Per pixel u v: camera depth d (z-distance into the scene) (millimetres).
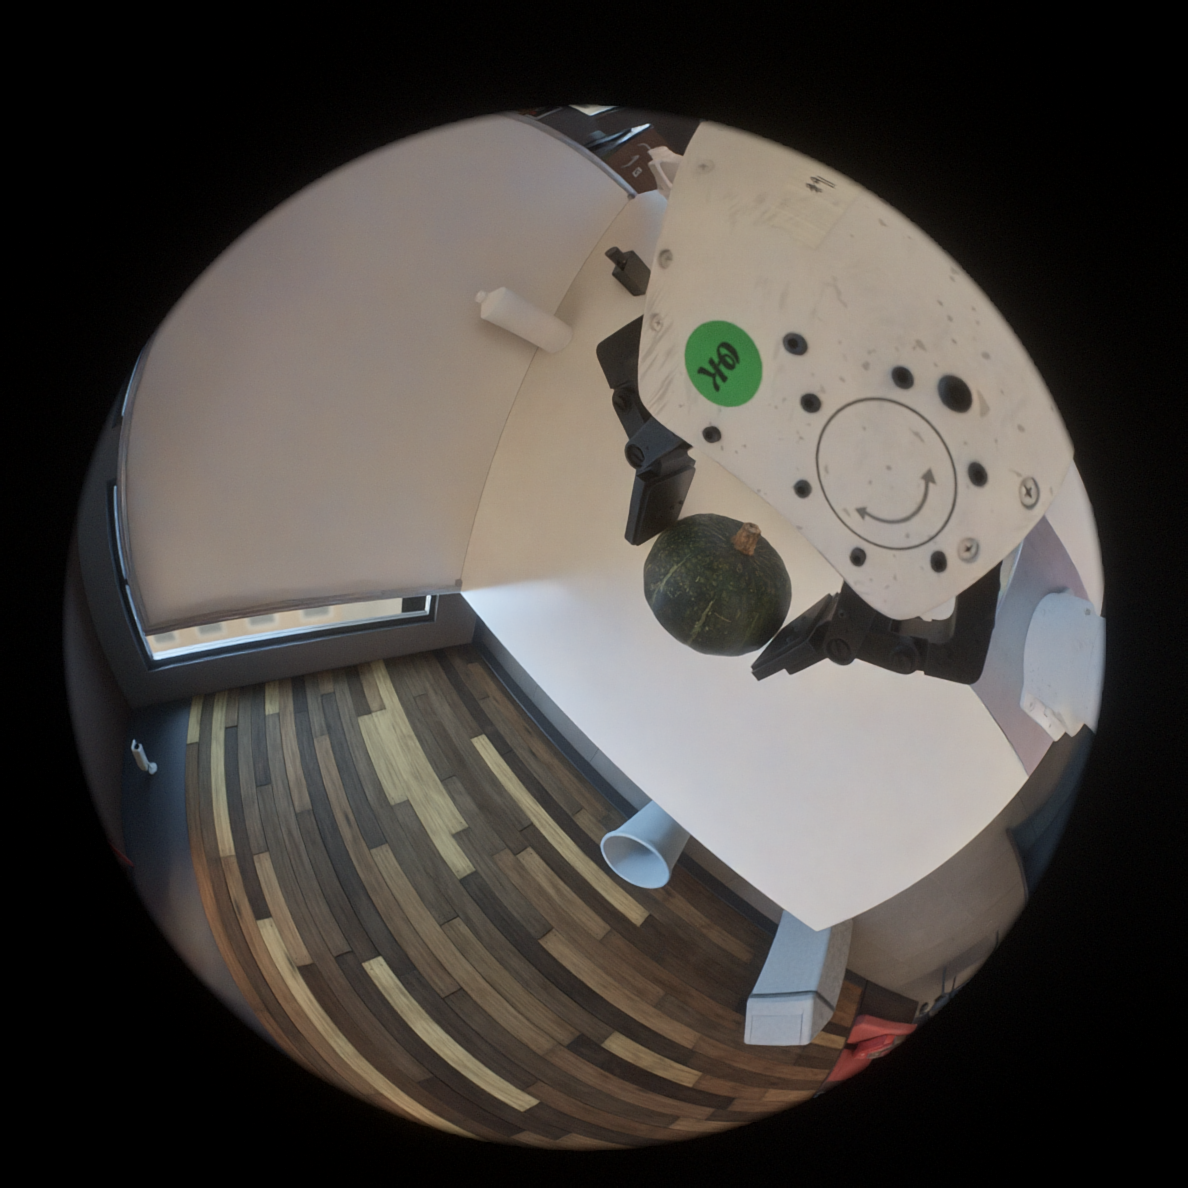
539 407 545
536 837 1226
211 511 222
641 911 992
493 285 332
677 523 122
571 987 586
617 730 526
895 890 160
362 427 400
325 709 1235
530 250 289
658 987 617
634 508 112
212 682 755
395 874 778
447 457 589
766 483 55
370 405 381
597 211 226
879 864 199
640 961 742
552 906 927
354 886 634
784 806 327
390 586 683
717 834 405
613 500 465
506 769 1515
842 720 274
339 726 1212
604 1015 473
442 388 463
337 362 268
